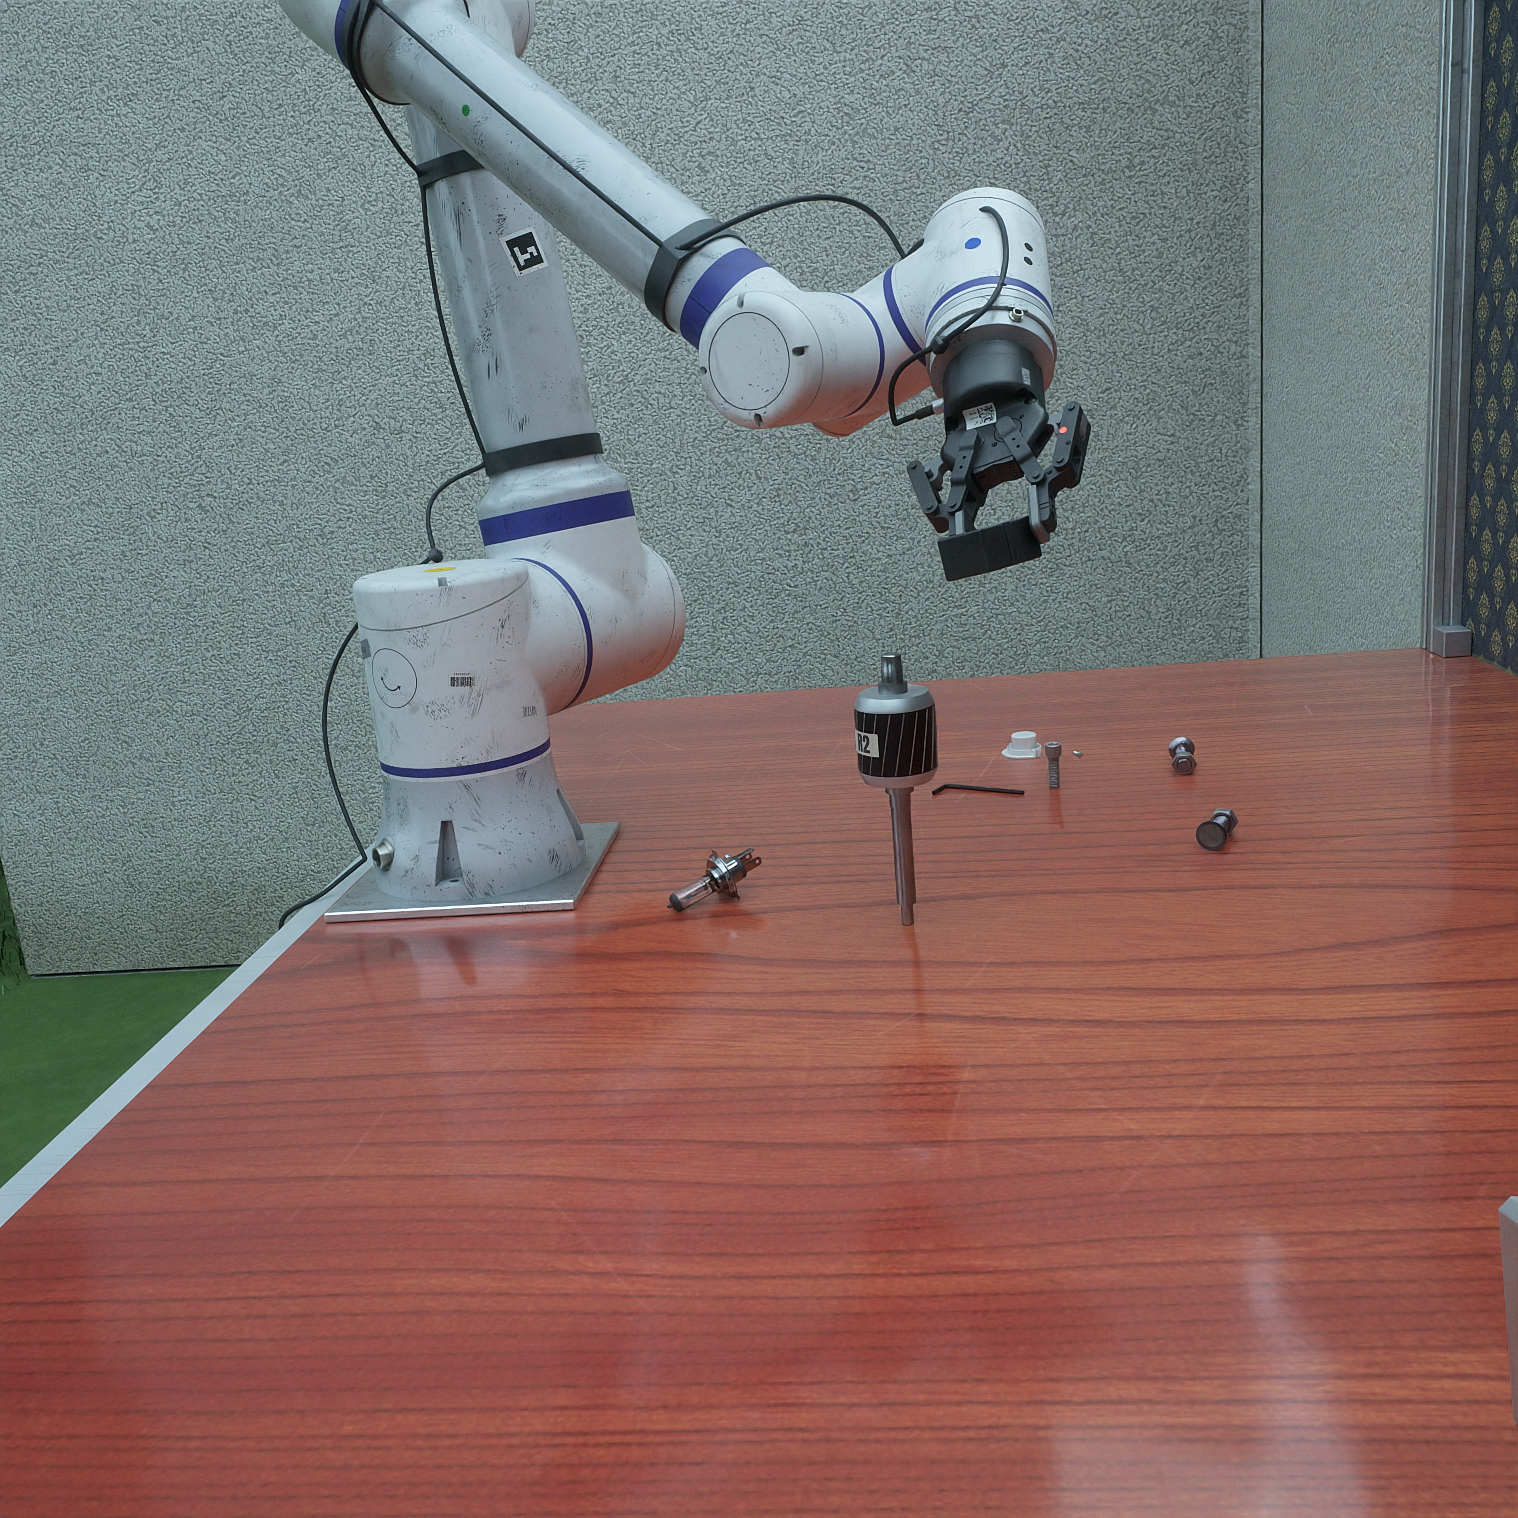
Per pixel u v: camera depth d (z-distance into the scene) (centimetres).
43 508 331.8
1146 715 172.4
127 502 329.8
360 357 316.8
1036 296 106.4
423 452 321.1
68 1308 72.8
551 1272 72.2
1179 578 314.5
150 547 332.1
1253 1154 77.0
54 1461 61.9
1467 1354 60.6
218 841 350.0
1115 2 286.2
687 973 107.9
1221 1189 74.1
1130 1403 59.6
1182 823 131.9
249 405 321.6
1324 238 256.0
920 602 320.6
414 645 122.2
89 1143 89.9
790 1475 57.3
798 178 299.6
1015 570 317.0
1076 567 315.7
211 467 326.0
